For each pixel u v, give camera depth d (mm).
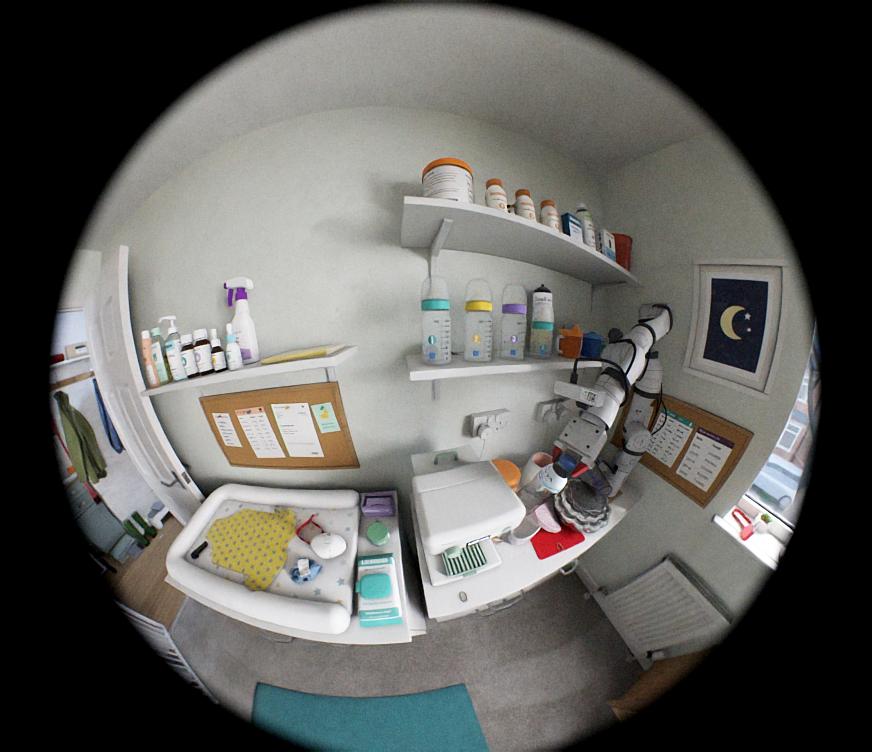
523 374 601
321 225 325
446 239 357
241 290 260
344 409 508
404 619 217
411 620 282
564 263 411
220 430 404
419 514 287
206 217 177
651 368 331
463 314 492
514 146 301
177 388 188
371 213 345
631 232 359
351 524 445
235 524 310
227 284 237
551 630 362
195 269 229
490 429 565
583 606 421
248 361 307
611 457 630
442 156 303
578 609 417
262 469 505
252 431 441
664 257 275
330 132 195
